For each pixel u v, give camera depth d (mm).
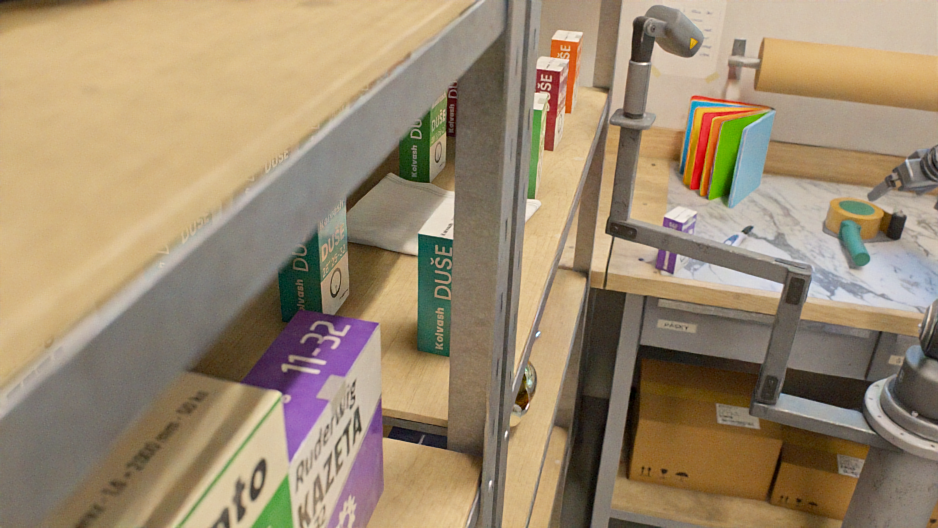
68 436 124
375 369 492
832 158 2002
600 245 1666
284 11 288
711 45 1963
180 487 289
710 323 1618
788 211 1848
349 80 222
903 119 1937
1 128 178
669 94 2043
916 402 1148
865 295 1528
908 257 1672
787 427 2052
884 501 1230
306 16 282
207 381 343
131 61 226
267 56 235
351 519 488
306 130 199
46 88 203
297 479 391
